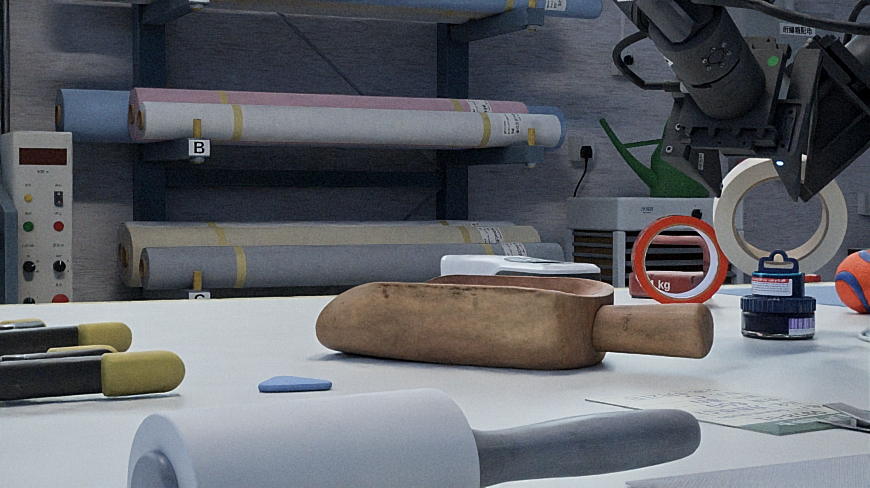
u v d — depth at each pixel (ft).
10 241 10.606
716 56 3.402
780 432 2.275
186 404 2.583
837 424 2.342
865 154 17.897
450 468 1.474
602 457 1.646
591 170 16.212
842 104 3.901
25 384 2.564
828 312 4.745
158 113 12.148
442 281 3.583
